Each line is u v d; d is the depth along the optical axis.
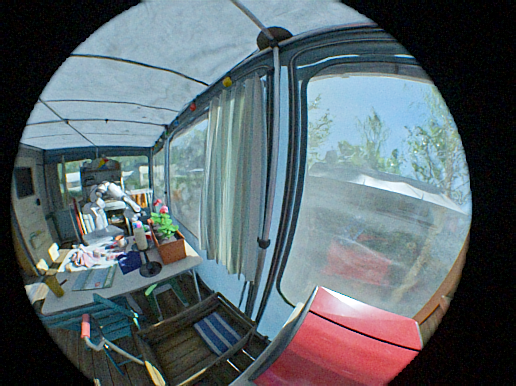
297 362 0.110
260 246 0.479
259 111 0.379
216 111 0.534
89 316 0.137
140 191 2.058
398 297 0.920
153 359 0.316
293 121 0.348
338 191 3.839
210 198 0.624
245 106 0.389
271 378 0.103
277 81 0.305
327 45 0.158
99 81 0.241
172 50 0.256
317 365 0.092
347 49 0.127
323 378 0.068
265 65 0.339
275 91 0.321
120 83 0.339
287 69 0.293
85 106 0.364
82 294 0.256
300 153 0.363
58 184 0.891
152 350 0.384
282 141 0.396
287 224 0.444
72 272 0.320
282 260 0.477
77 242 1.221
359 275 1.705
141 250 0.527
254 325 0.575
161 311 0.851
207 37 0.226
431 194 1.134
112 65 0.195
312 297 0.224
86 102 0.333
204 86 0.587
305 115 0.316
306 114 0.313
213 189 0.622
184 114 0.919
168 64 0.337
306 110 0.308
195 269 1.266
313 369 0.089
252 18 0.137
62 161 0.811
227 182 0.534
